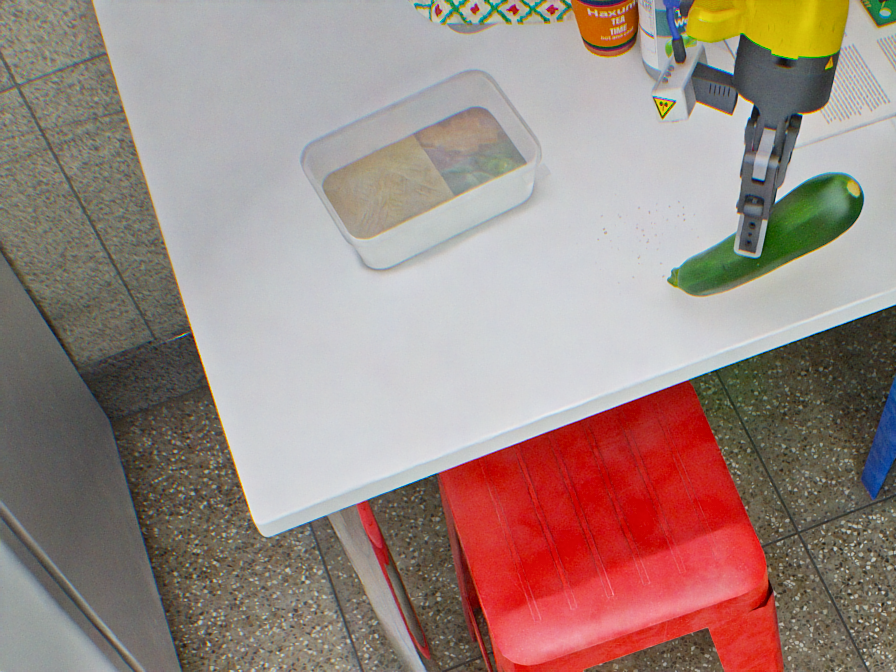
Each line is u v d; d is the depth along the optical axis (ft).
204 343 4.286
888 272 4.368
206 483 6.864
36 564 4.602
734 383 7.056
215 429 6.978
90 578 5.282
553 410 4.186
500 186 4.314
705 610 5.015
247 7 4.821
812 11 3.471
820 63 3.576
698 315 4.309
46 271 6.092
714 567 5.029
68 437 5.785
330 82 4.679
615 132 4.582
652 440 5.226
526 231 4.433
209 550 6.727
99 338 6.559
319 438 4.156
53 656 4.878
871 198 4.476
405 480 4.164
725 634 5.209
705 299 4.331
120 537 6.102
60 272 6.131
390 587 4.957
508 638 4.926
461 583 5.996
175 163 4.557
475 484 5.158
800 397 7.025
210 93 4.670
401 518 6.784
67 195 5.804
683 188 4.493
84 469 5.873
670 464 5.187
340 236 4.433
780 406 7.006
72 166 5.693
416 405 4.196
